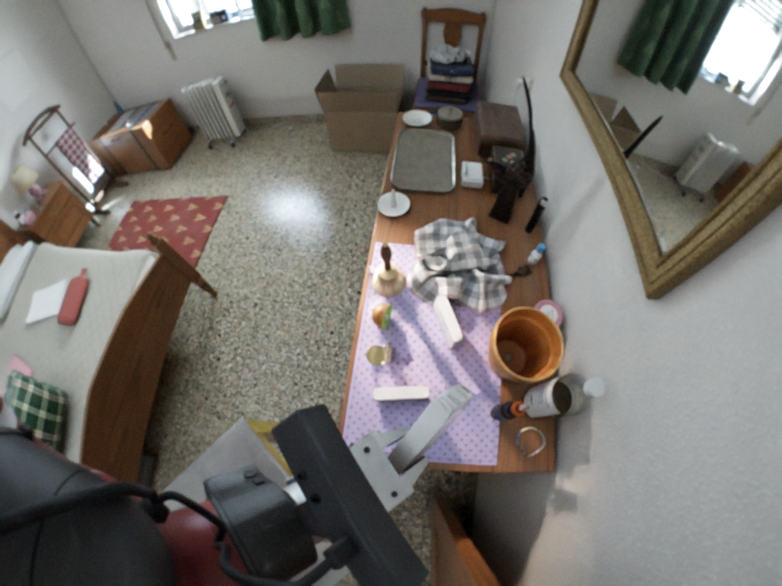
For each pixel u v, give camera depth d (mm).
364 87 1952
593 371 479
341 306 1567
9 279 1064
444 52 1451
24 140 1103
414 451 281
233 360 1440
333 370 1417
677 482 225
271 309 1567
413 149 937
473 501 1069
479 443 555
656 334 329
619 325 421
